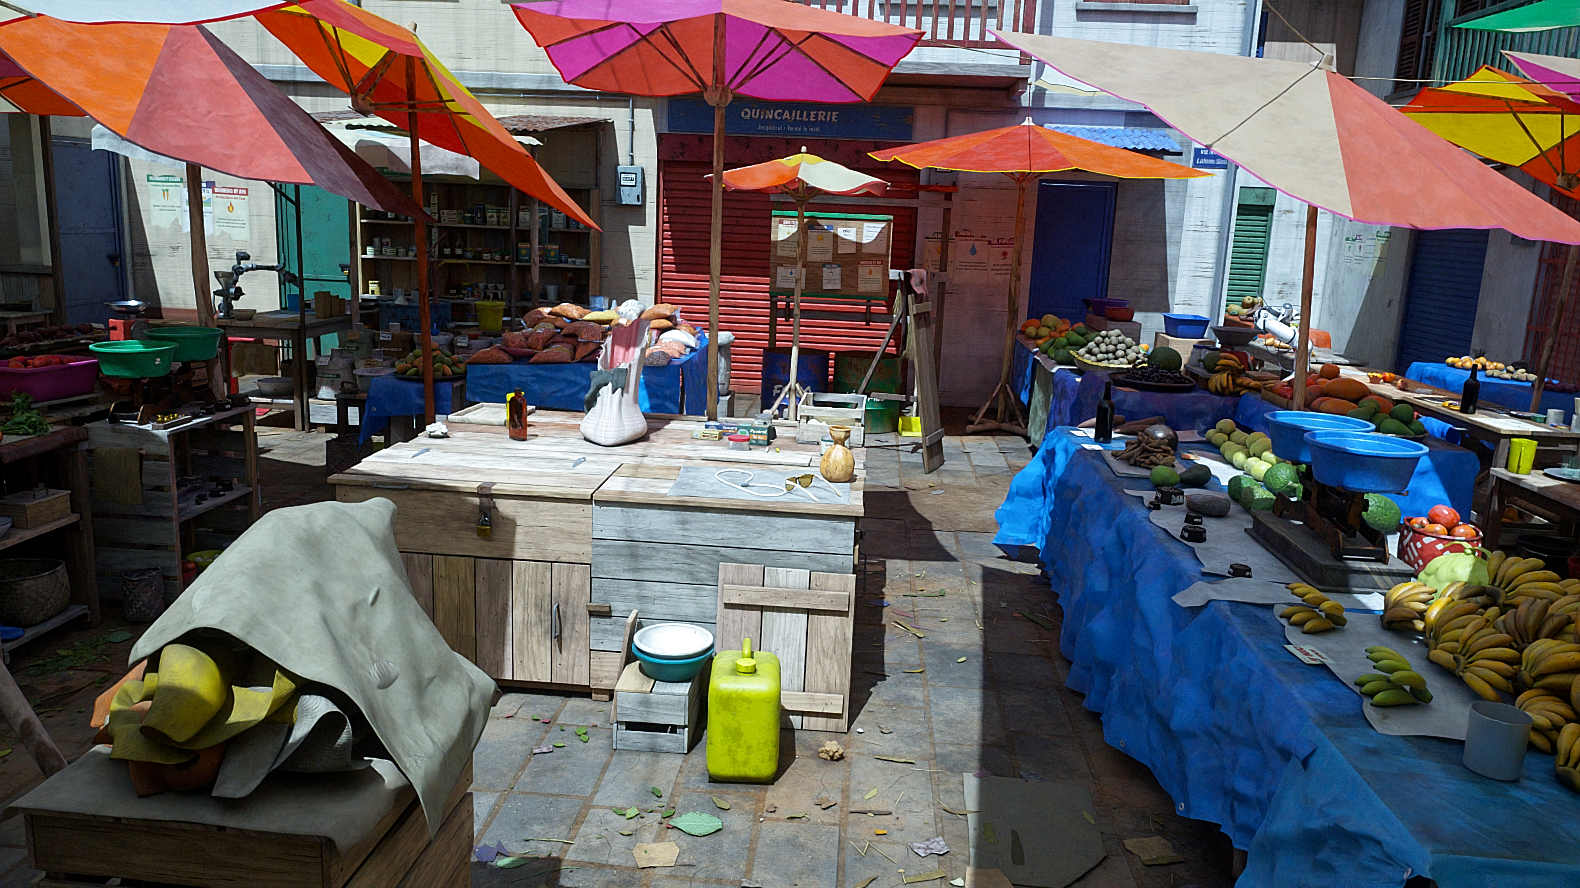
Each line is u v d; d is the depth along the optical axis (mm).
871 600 4981
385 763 1867
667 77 5259
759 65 4836
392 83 6174
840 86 5345
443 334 8388
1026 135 8230
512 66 9974
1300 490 3863
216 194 10415
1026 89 8952
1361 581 3067
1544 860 1782
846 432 3946
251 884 1697
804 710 3691
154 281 10631
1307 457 3347
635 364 4520
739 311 10327
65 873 1745
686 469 4081
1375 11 14151
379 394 6145
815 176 7869
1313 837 2085
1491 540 5745
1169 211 9765
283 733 1778
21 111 5967
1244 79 4513
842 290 9187
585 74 5269
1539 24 3281
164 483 4405
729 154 9981
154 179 10434
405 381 6139
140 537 4459
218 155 4124
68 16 3014
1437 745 2166
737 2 4321
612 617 3780
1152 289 9906
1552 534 5850
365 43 5845
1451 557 2938
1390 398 6877
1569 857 1789
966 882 2892
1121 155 8010
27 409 4208
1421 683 2288
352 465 6375
